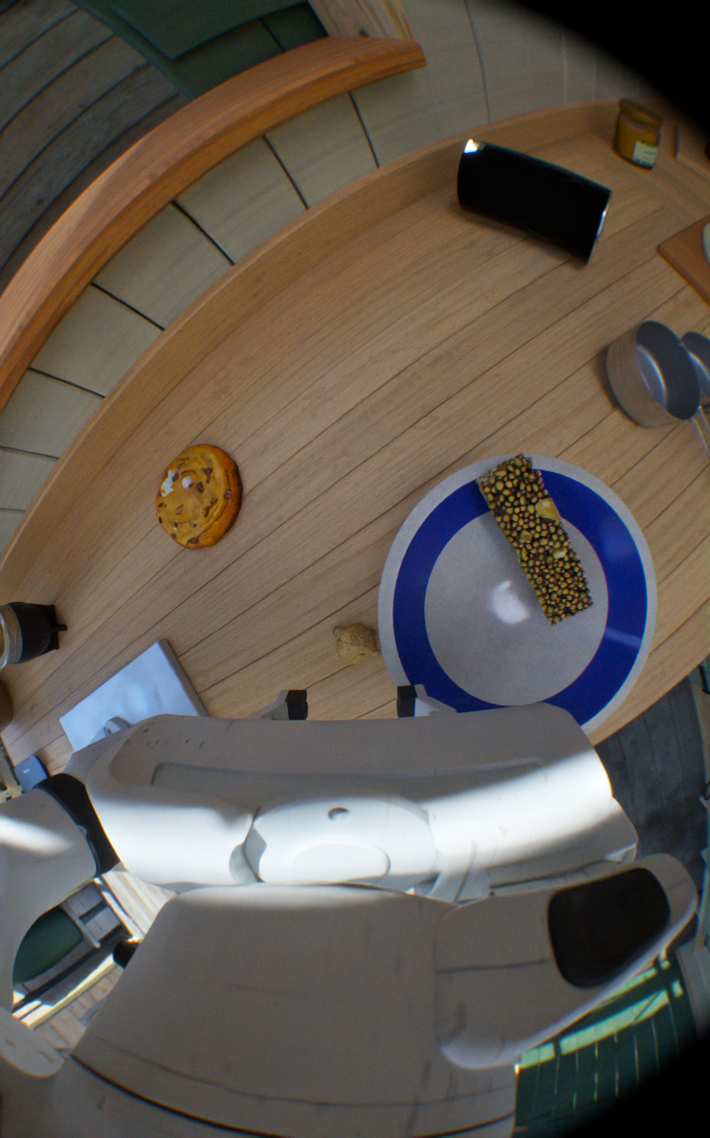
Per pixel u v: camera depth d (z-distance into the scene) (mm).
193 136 118
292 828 90
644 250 102
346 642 270
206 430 356
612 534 150
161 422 384
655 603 130
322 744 131
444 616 231
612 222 111
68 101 205
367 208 223
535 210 128
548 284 180
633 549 139
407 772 105
